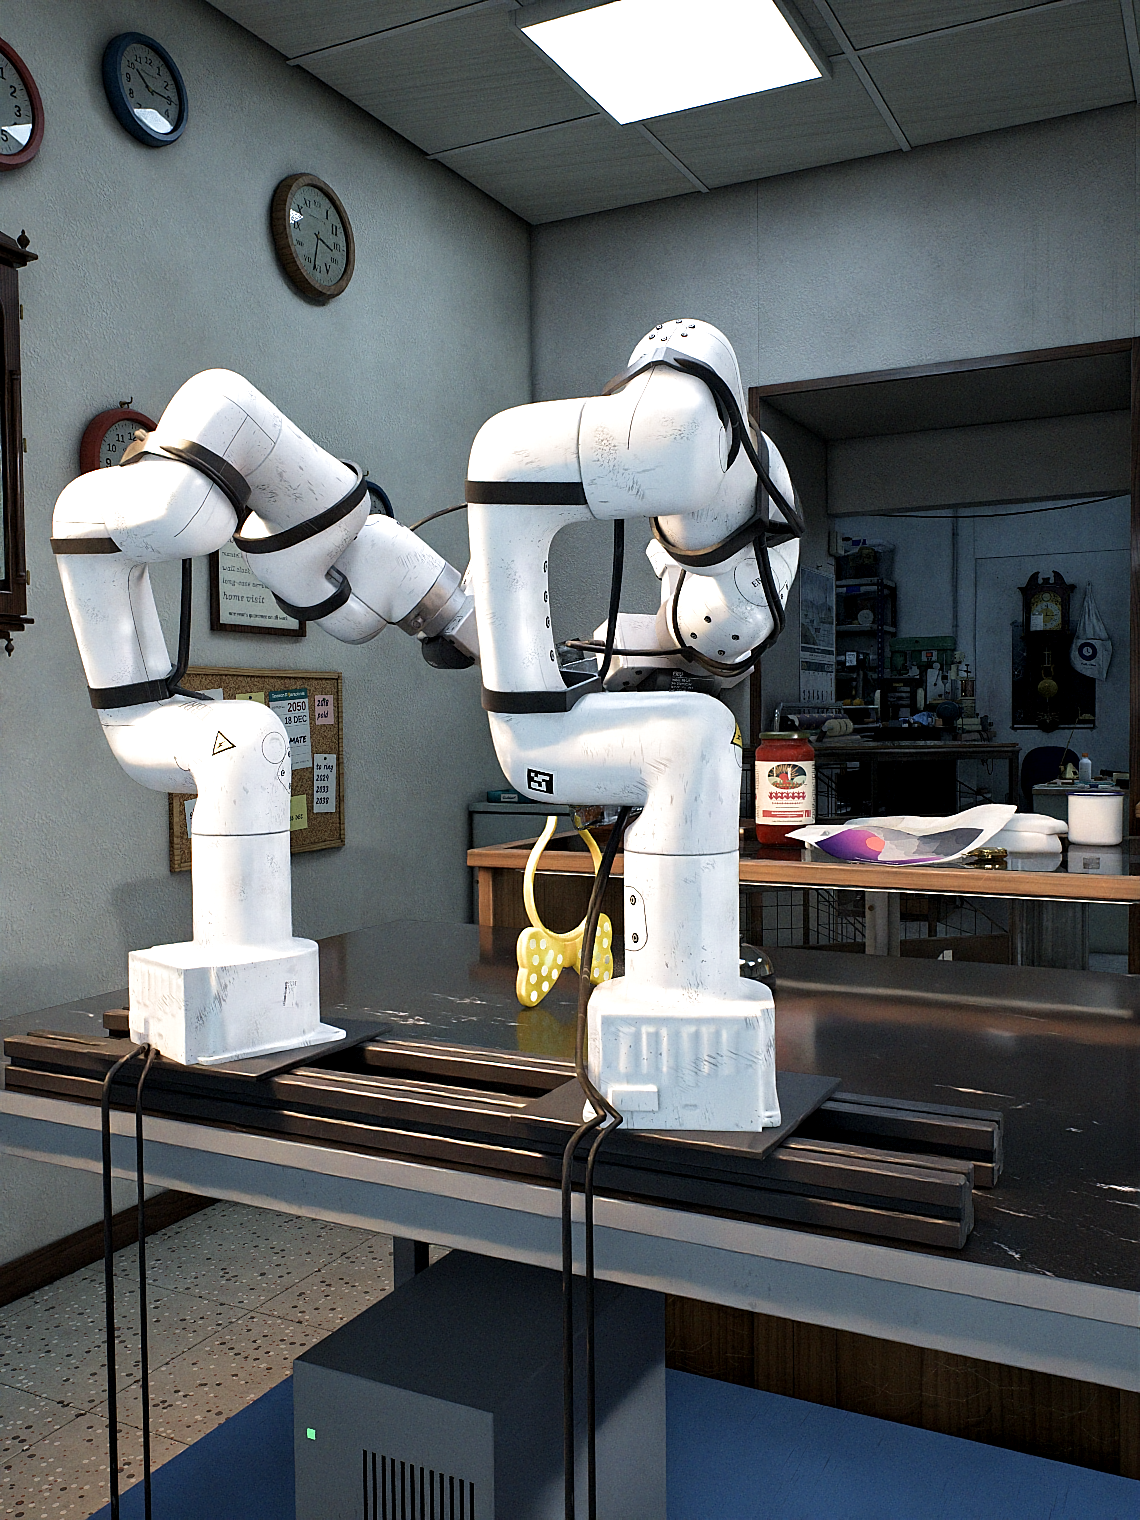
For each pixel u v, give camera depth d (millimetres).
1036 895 1661
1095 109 3546
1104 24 3099
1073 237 3583
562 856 1968
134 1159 1053
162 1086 1049
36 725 2574
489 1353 1184
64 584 1077
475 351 4041
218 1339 2368
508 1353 1184
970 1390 1738
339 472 1129
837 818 3110
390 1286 2580
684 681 1133
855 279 3861
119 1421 2095
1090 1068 1139
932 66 3290
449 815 3927
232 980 1019
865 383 3849
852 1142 900
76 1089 1084
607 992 903
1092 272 3564
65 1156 1090
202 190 2974
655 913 875
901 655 7807
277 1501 1490
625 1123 842
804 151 3780
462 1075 1039
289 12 3007
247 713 1058
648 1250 845
